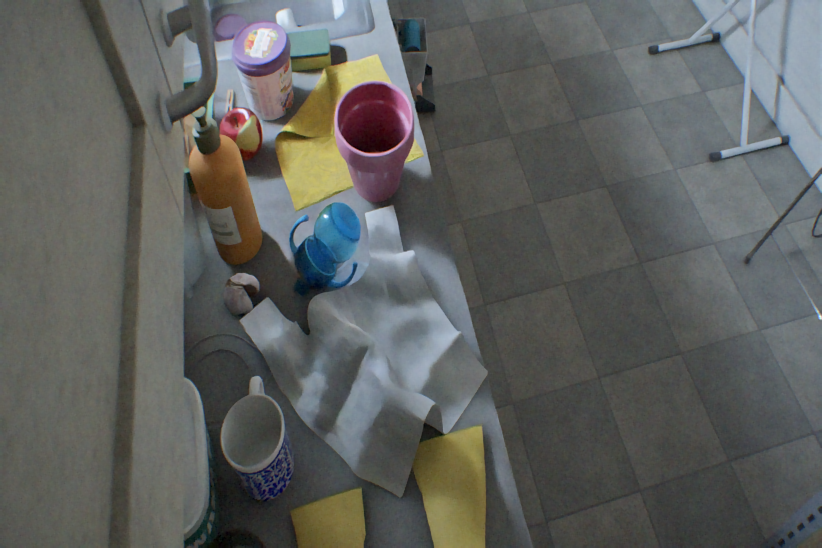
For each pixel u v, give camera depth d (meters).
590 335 2.034
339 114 1.027
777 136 2.492
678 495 1.776
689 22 2.853
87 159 0.273
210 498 0.780
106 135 0.302
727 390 1.939
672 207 2.306
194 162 0.904
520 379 1.954
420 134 1.180
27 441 0.190
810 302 2.102
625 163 2.414
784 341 2.027
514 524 0.823
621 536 1.719
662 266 2.173
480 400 0.910
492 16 2.868
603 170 2.396
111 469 0.249
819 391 1.939
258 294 1.000
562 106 2.572
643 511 1.753
